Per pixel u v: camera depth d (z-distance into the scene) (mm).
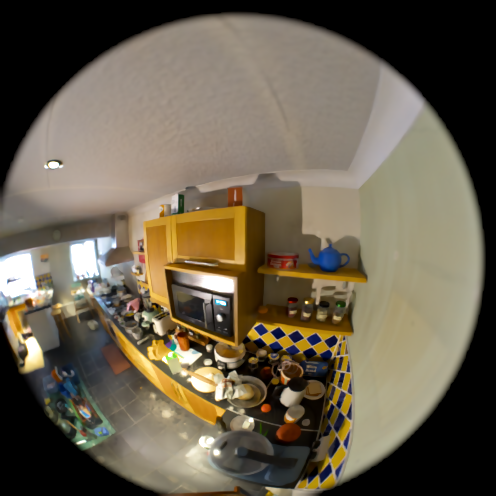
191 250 926
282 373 839
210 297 813
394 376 165
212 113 327
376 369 277
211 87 210
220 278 804
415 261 214
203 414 897
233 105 294
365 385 292
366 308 544
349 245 785
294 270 785
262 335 1159
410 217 228
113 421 575
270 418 570
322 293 908
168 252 1032
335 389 550
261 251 981
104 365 1422
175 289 948
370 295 525
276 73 153
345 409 314
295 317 884
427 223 151
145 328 1392
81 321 2281
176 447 579
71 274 2488
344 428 215
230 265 809
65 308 2147
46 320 1032
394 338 248
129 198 1186
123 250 1880
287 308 893
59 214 870
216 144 534
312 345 971
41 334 799
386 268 397
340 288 846
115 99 139
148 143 431
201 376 871
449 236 74
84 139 220
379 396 176
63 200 611
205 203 1216
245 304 811
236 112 328
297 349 1032
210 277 835
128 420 710
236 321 740
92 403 635
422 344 114
